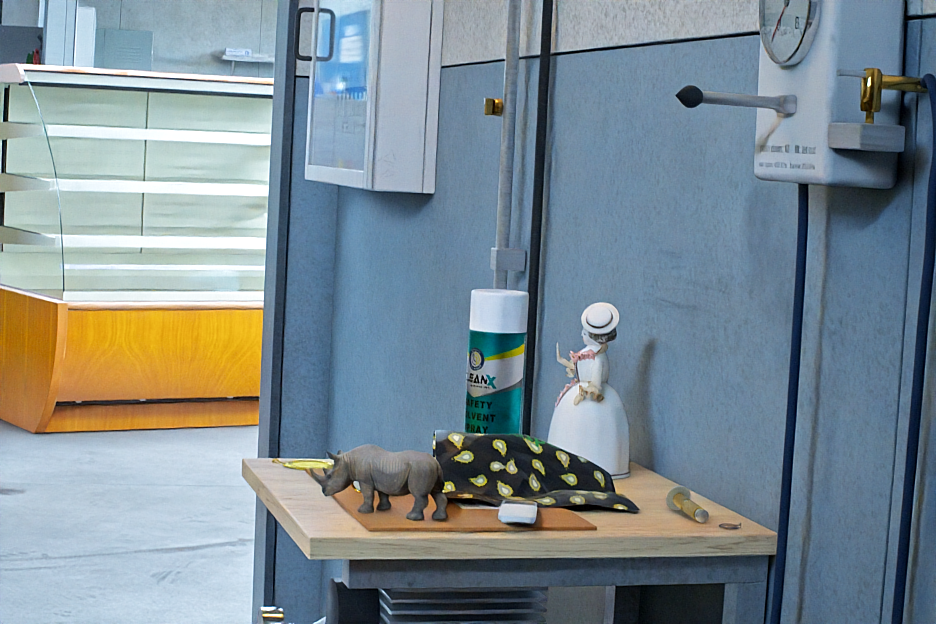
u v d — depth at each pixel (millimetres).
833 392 1644
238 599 4536
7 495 5637
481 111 2789
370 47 3021
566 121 2399
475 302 1997
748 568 1747
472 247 2815
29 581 4572
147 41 15230
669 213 2043
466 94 2874
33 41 12965
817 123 1526
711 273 1924
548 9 2426
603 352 2001
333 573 3749
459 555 1654
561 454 1887
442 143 3007
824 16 1517
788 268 1743
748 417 1821
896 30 1517
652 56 2105
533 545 1671
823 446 1659
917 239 1504
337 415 3752
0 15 15504
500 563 1685
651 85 2106
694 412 1956
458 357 2873
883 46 1515
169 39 15887
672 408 2016
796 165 1563
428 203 3084
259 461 1987
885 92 1519
